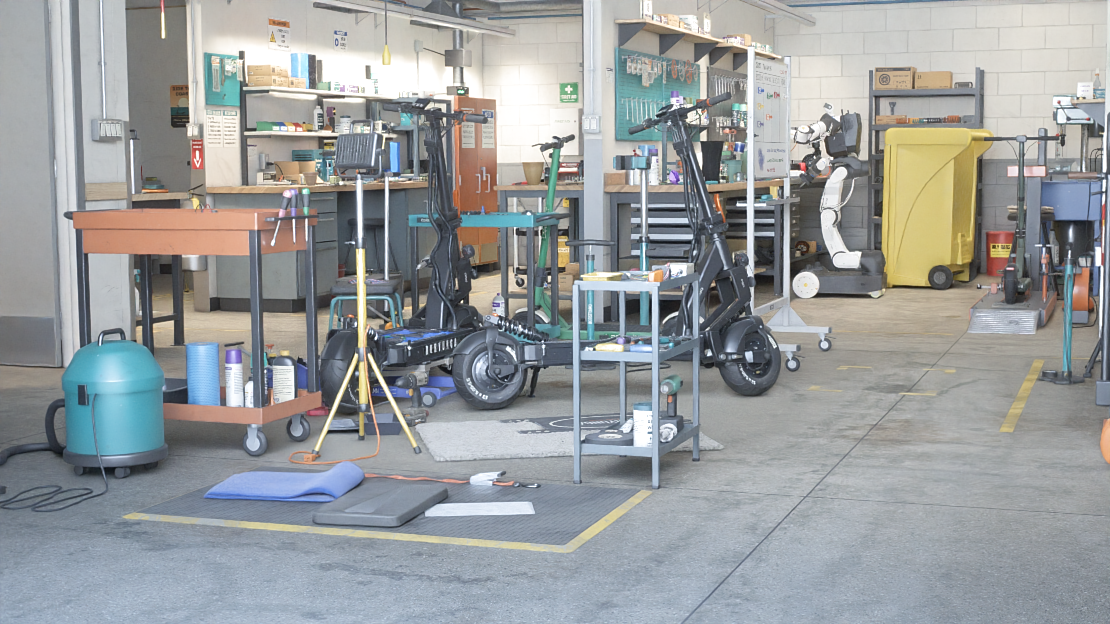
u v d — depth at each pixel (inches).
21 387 300.64
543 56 626.11
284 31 487.56
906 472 211.91
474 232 581.50
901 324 400.38
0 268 331.17
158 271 608.00
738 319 282.76
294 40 493.68
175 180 603.32
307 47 501.51
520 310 341.24
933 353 340.48
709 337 274.09
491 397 266.24
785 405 270.57
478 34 618.73
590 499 194.81
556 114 620.27
